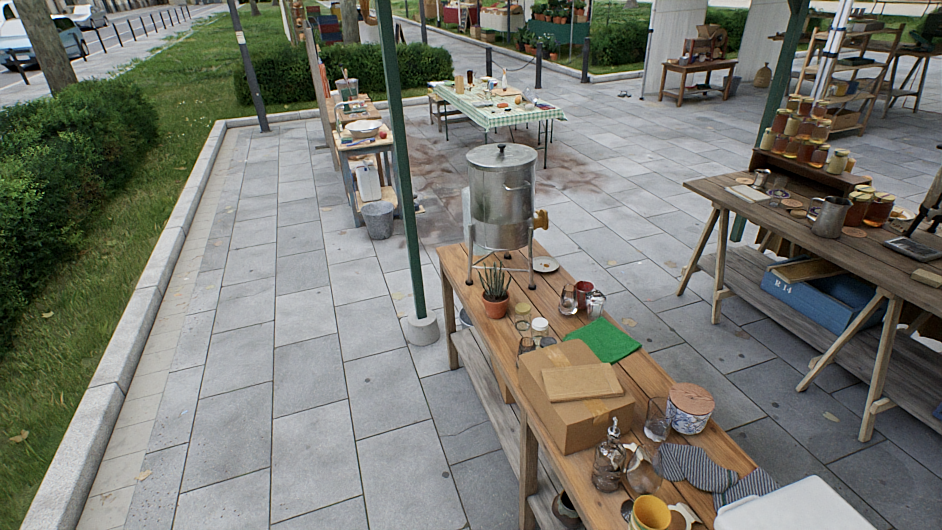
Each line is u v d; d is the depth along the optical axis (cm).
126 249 397.7
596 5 2574.4
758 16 805.9
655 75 795.2
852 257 210.0
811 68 546.2
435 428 241.0
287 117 780.0
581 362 145.6
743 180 287.0
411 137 675.5
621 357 164.8
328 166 586.0
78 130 453.3
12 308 307.7
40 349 287.0
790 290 267.0
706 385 257.3
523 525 187.7
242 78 804.4
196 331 316.9
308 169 579.9
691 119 692.0
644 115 721.0
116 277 357.2
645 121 693.5
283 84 822.2
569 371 140.7
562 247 391.1
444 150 619.5
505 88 567.8
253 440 239.3
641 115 721.7
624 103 788.8
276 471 223.6
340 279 364.2
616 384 135.4
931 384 216.8
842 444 222.8
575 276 353.6
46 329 308.1
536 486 176.6
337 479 218.6
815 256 301.3
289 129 741.1
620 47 1001.0
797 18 276.4
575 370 140.9
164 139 676.9
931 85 802.5
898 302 196.4
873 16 698.1
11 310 299.8
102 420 240.8
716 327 297.6
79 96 507.1
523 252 230.1
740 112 712.3
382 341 300.1
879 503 198.1
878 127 622.8
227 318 327.9
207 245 421.3
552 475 185.0
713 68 739.3
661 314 310.9
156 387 273.8
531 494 178.1
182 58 1431.9
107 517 207.4
